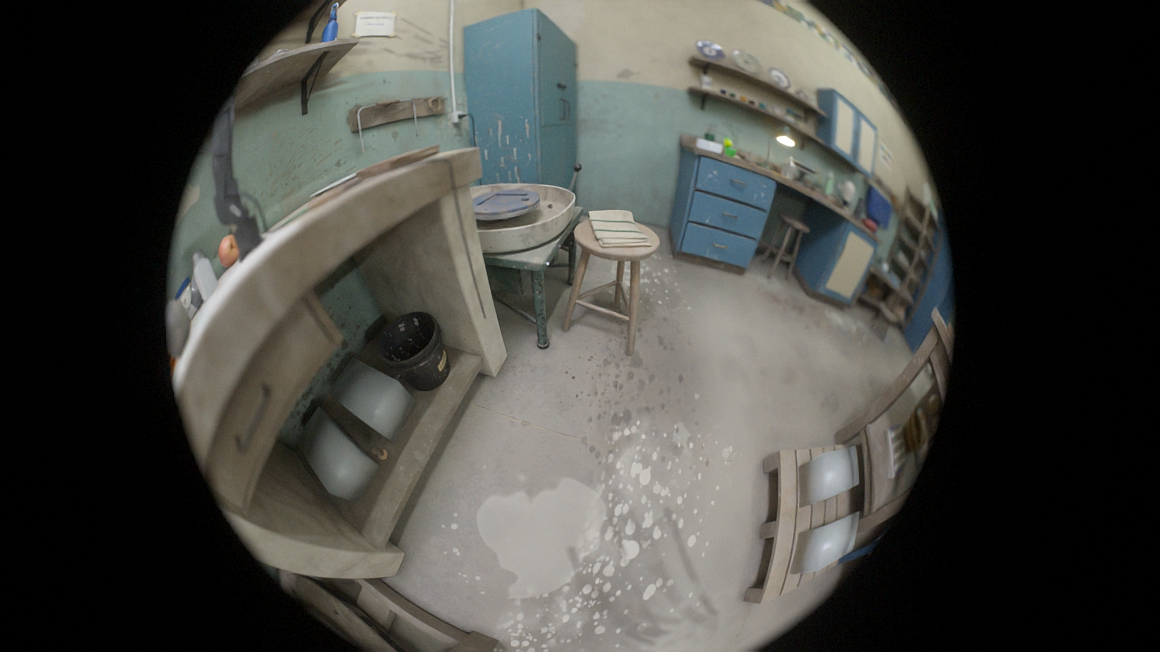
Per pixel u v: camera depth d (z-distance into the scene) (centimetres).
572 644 18.2
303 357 22.0
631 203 193.4
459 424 76.4
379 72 45.0
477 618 24.4
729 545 37.9
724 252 136.3
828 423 57.8
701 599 24.7
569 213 86.2
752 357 93.6
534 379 91.5
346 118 45.0
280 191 33.0
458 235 55.1
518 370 94.5
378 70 44.1
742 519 43.6
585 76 130.6
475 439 72.7
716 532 43.1
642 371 93.0
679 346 101.6
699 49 80.5
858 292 103.9
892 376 52.8
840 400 63.4
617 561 42.2
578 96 143.8
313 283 20.4
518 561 42.8
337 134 45.2
